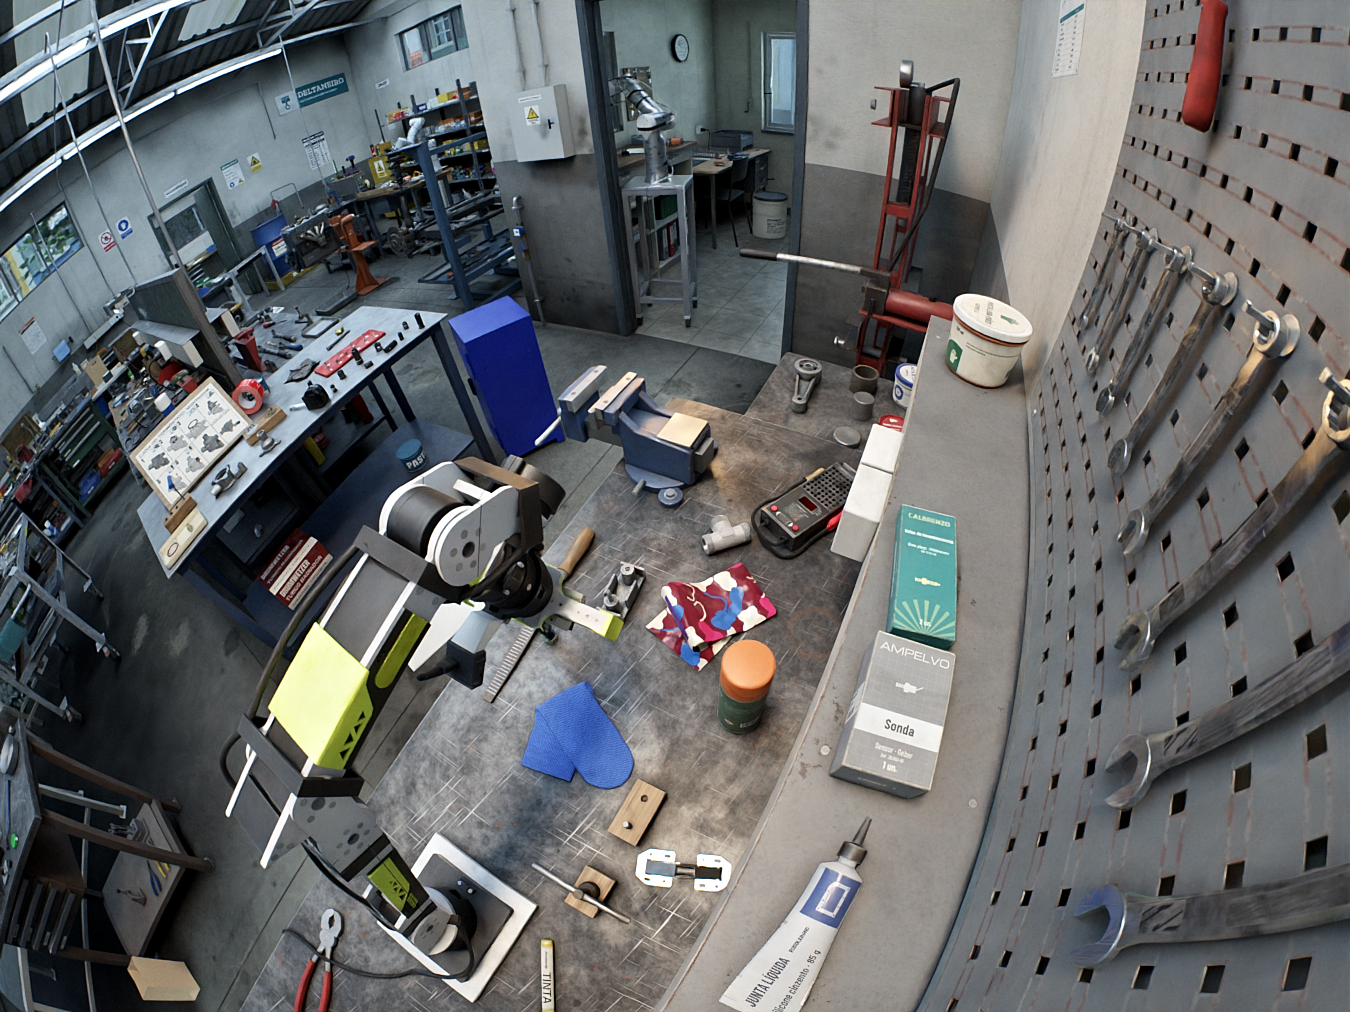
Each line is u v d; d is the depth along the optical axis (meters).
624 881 0.565
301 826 0.231
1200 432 0.162
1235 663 0.113
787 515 0.875
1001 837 0.254
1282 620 0.091
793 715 0.698
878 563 0.477
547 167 2.284
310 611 1.695
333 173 5.551
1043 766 0.248
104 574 2.149
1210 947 0.057
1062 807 0.204
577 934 0.518
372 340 1.622
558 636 0.803
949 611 0.411
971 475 0.543
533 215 2.592
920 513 0.482
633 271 2.809
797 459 1.019
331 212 4.117
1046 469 0.438
